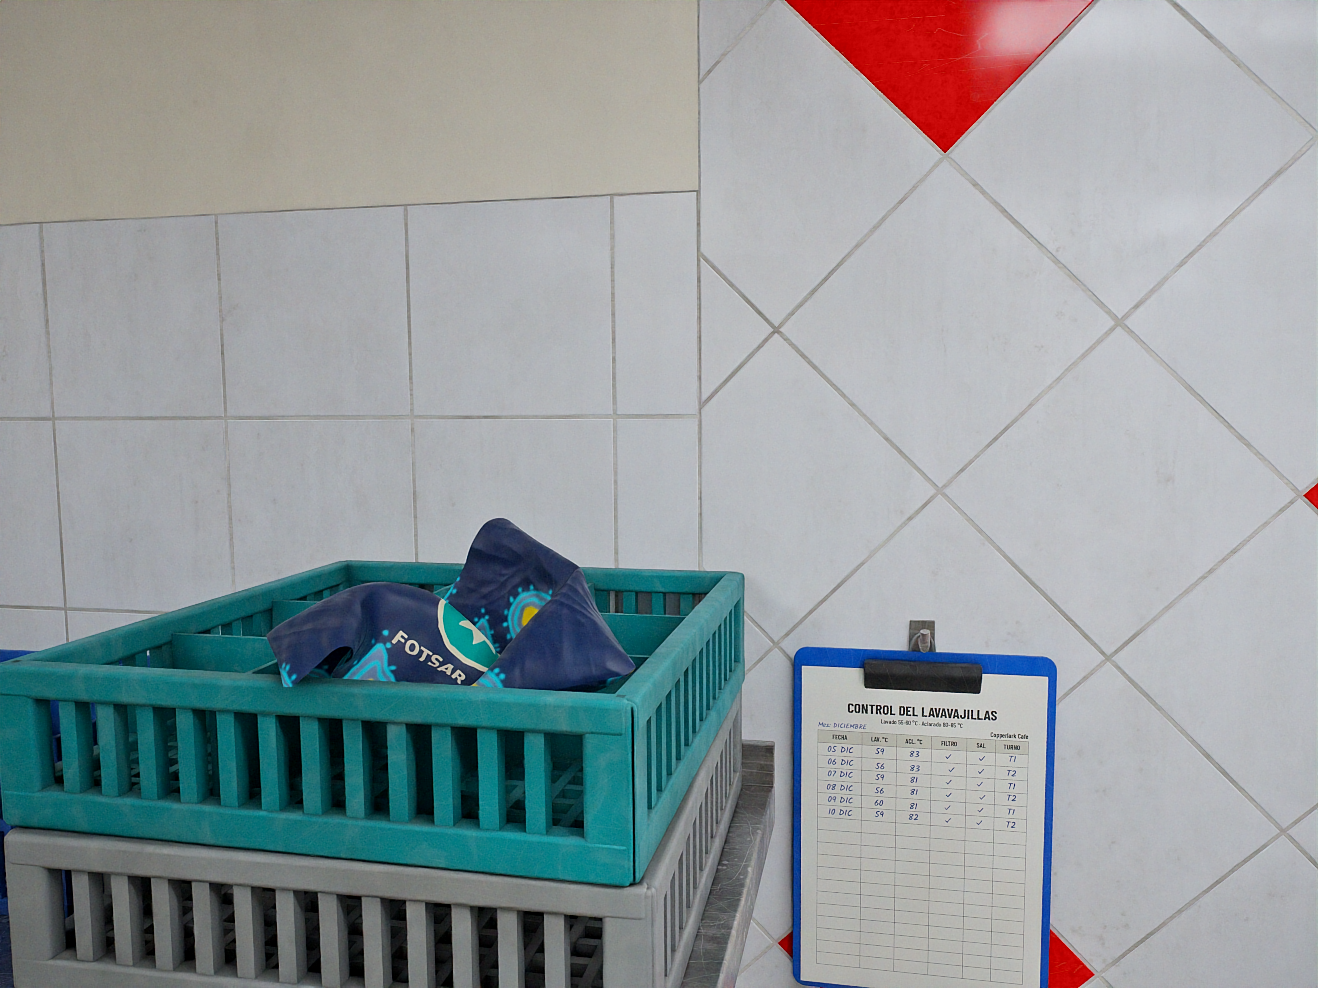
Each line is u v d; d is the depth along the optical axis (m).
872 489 0.896
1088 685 0.875
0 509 1.081
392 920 0.664
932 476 0.885
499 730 0.545
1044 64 0.836
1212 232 0.824
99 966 0.599
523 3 0.918
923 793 0.898
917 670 0.879
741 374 0.910
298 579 0.893
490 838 0.544
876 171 0.871
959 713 0.885
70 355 1.046
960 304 0.867
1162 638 0.859
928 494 0.887
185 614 0.751
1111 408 0.851
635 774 0.526
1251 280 0.820
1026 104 0.842
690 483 0.928
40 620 1.084
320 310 0.986
